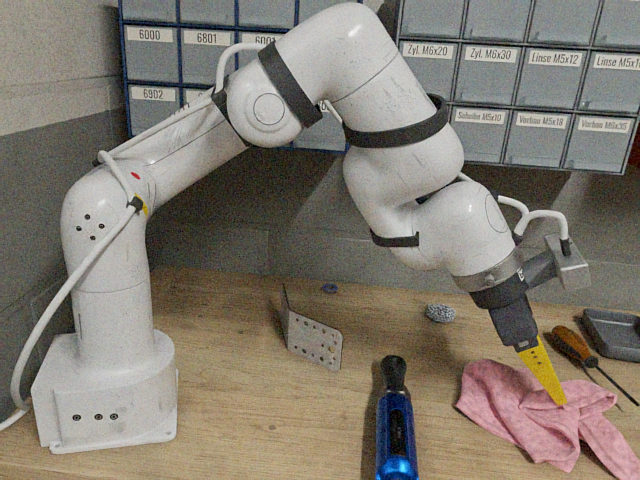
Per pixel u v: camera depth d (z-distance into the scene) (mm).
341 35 425
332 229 912
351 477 516
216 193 911
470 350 750
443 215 510
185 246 958
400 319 826
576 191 838
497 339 784
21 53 582
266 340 746
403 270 925
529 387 636
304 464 529
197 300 848
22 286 622
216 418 586
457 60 660
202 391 630
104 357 522
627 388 684
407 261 556
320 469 524
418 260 548
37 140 624
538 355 541
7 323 600
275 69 431
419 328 802
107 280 491
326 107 698
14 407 627
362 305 863
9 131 573
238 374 666
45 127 637
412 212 555
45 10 617
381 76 440
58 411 509
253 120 443
